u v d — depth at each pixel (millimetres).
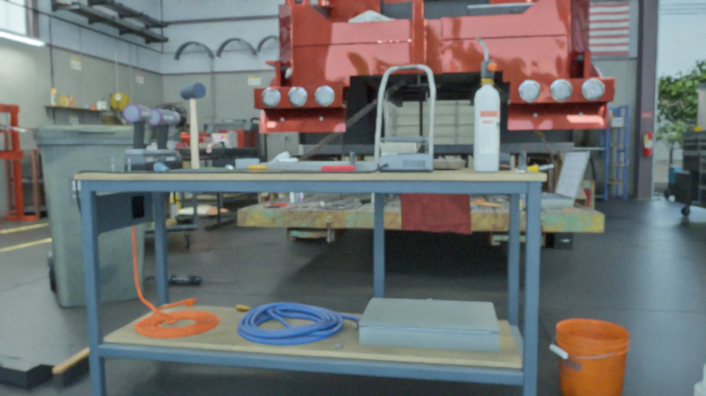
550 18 3580
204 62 10984
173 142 6018
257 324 1994
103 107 8938
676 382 1989
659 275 3687
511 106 3771
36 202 7056
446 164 1805
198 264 4180
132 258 3158
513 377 1612
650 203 8582
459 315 1867
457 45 3702
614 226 6056
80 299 3034
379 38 3792
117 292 3132
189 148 5819
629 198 9483
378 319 1831
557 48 3588
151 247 4941
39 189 7745
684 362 2176
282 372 2123
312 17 3864
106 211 1967
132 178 1769
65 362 2036
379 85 4701
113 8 9082
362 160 8022
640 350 2314
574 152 3575
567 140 4855
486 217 3132
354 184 1649
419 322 1795
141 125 1875
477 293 3274
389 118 10313
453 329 1749
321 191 1670
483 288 3391
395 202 3869
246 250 4762
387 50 3789
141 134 1875
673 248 4683
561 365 1896
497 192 1576
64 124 8245
